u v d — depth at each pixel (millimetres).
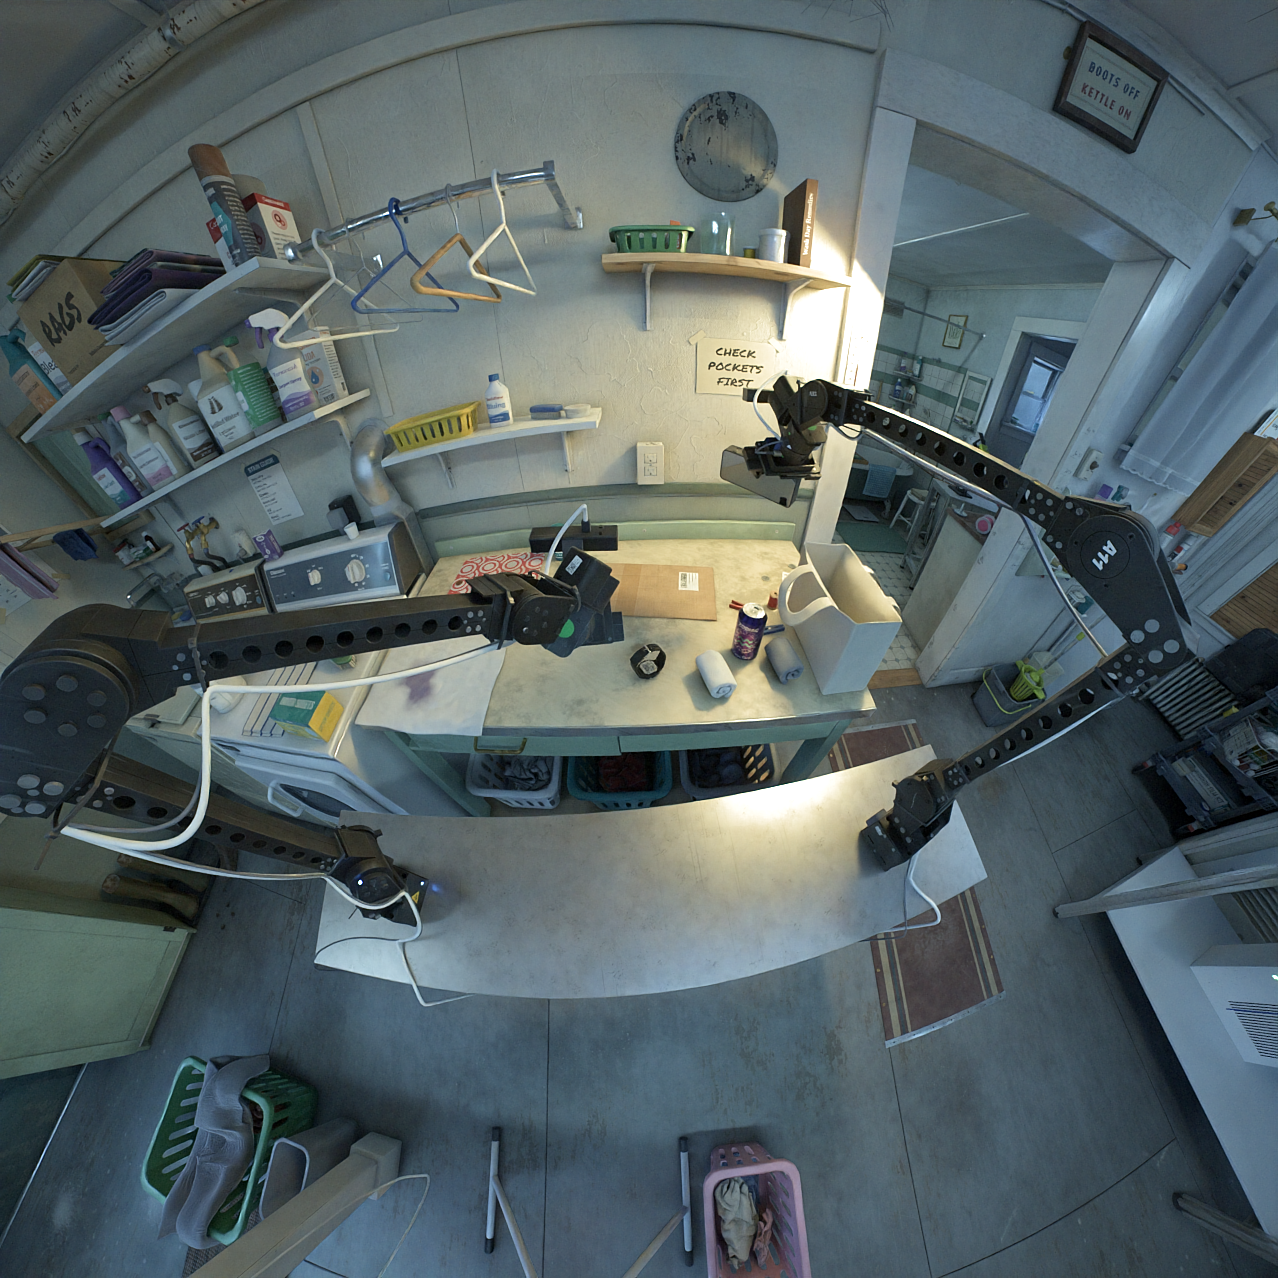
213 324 389
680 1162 532
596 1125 620
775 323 646
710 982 395
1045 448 799
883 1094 592
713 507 1055
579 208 444
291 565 905
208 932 831
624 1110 658
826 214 427
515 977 399
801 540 1132
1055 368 1389
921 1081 589
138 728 644
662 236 438
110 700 96
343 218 369
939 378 2150
